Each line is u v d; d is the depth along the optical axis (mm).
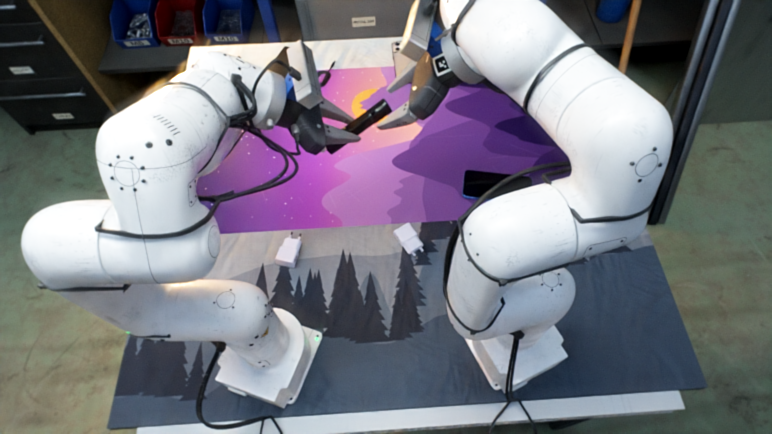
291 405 786
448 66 572
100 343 1633
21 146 2075
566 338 839
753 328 1642
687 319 1660
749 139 2063
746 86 1948
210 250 432
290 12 2022
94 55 1839
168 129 379
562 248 413
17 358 1610
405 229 928
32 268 417
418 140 1068
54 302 1710
